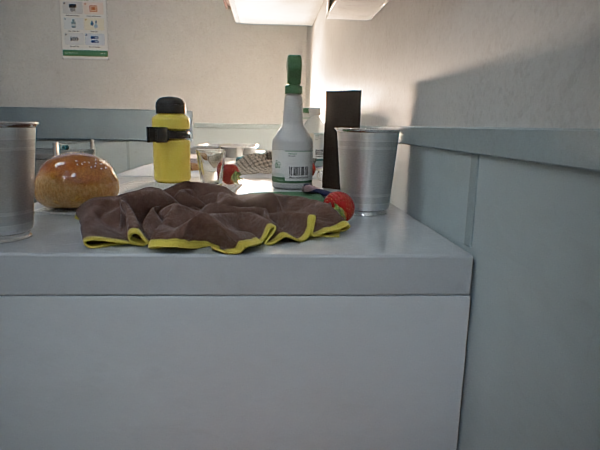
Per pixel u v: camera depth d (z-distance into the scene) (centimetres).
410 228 56.5
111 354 44.6
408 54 67.6
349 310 45.3
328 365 46.2
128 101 245.6
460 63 49.3
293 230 51.2
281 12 187.9
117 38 239.8
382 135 60.6
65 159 59.4
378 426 47.8
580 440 30.0
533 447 35.2
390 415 47.6
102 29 238.2
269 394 46.4
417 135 62.0
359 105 84.8
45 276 42.9
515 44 38.3
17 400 44.9
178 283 43.8
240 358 45.5
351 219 61.2
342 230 52.8
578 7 30.5
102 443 46.2
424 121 60.6
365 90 97.2
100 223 50.9
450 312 46.0
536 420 34.9
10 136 43.8
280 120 252.3
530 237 36.0
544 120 34.2
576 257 30.6
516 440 37.6
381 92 83.5
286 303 44.8
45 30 236.9
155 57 242.6
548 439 33.4
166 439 46.6
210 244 45.5
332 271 44.5
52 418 45.4
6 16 234.6
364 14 87.2
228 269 43.9
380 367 46.6
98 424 45.8
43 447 45.9
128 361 44.9
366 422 47.6
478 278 44.8
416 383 47.2
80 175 58.9
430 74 58.4
